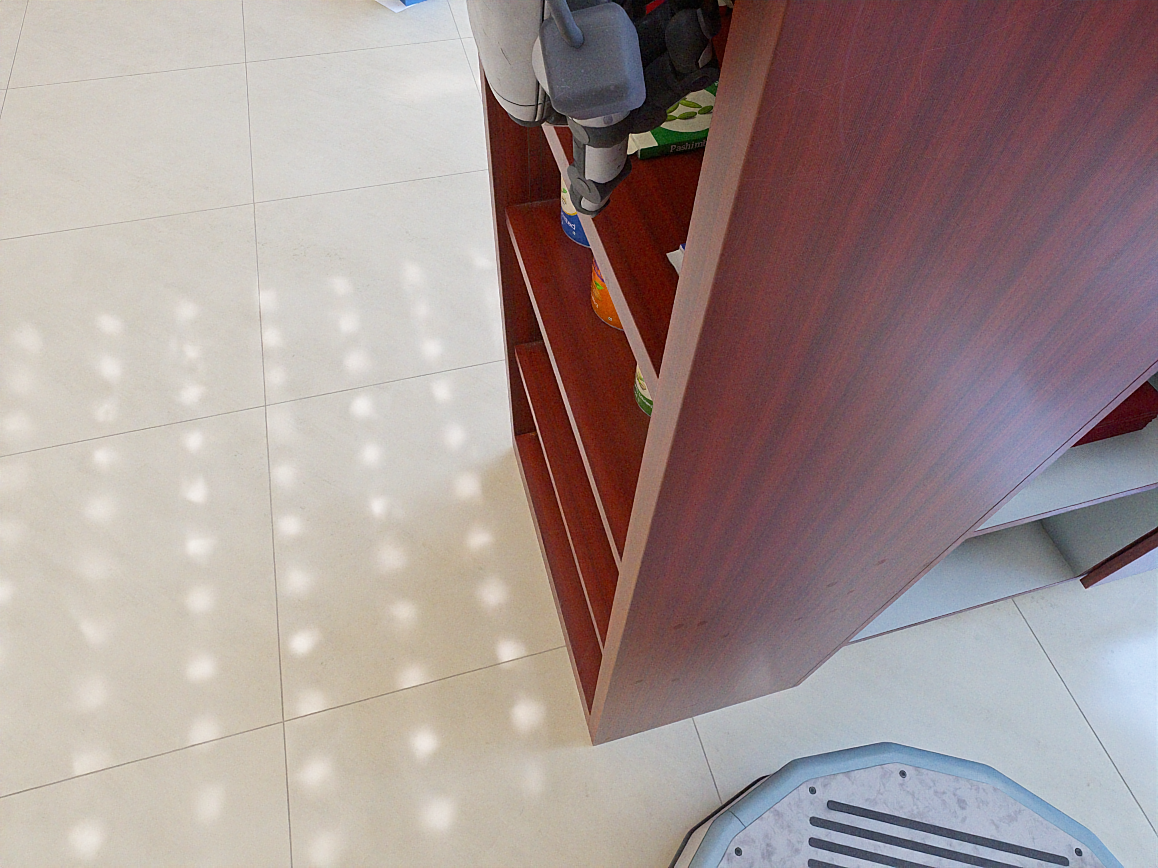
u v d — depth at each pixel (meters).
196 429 1.406
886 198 0.268
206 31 2.150
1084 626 1.260
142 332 1.530
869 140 0.242
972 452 0.512
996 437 0.501
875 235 0.284
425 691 1.159
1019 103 0.247
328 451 1.391
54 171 1.792
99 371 1.471
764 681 1.060
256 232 1.704
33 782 1.068
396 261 1.671
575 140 0.334
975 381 0.418
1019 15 0.217
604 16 0.141
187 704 1.135
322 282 1.626
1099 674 1.216
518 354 1.109
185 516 1.307
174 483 1.342
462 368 1.511
